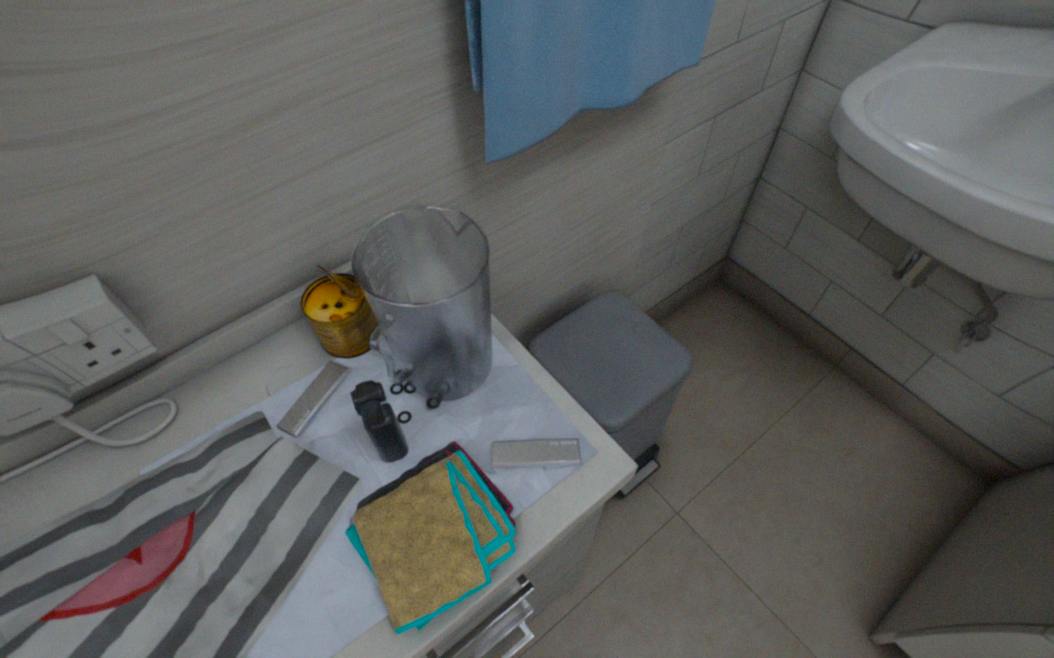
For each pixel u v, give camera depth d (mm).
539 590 902
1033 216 698
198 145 518
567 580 1047
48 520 577
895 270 1029
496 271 966
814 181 1341
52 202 478
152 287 580
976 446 1354
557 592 1067
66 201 482
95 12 424
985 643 911
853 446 1442
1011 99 890
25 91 432
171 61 462
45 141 452
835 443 1447
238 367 684
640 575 1261
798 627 1196
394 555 516
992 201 716
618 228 1150
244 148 549
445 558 515
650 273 1416
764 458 1424
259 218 611
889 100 939
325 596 533
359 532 530
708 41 928
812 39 1156
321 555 555
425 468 576
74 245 507
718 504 1355
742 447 1441
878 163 803
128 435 630
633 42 682
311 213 651
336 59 550
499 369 681
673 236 1357
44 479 602
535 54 612
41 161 458
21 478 604
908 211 822
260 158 567
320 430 634
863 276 1369
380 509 534
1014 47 910
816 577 1256
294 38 511
